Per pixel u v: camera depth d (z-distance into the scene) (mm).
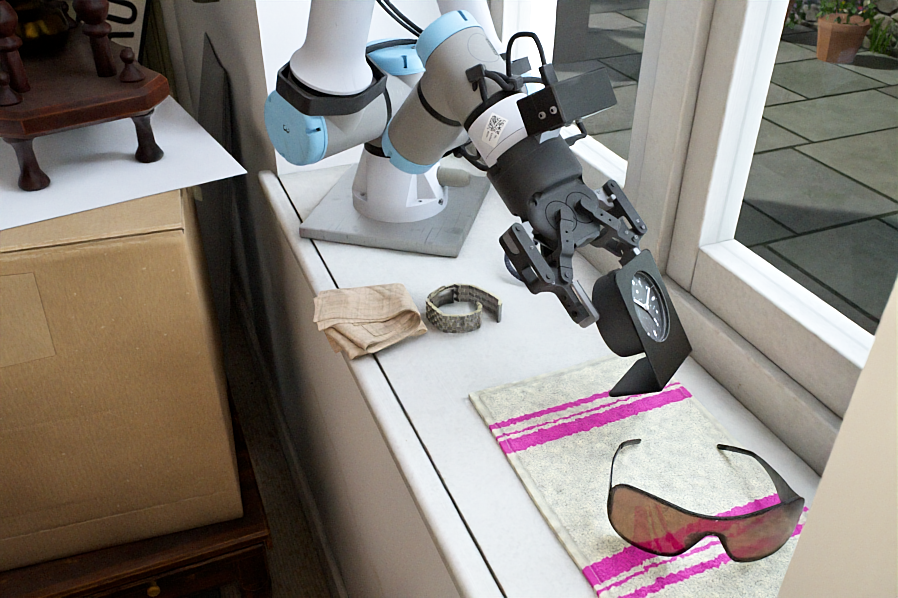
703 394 769
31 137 956
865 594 247
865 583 246
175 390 1070
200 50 1902
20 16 1079
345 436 1113
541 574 596
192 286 994
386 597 1079
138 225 943
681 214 806
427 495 661
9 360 973
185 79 2520
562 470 679
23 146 985
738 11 674
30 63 1090
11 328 951
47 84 1018
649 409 744
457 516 643
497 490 665
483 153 708
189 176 1053
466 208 1056
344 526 1319
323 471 1422
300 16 1073
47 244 910
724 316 779
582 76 632
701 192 770
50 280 935
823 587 264
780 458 698
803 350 688
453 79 701
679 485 665
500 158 685
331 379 1122
